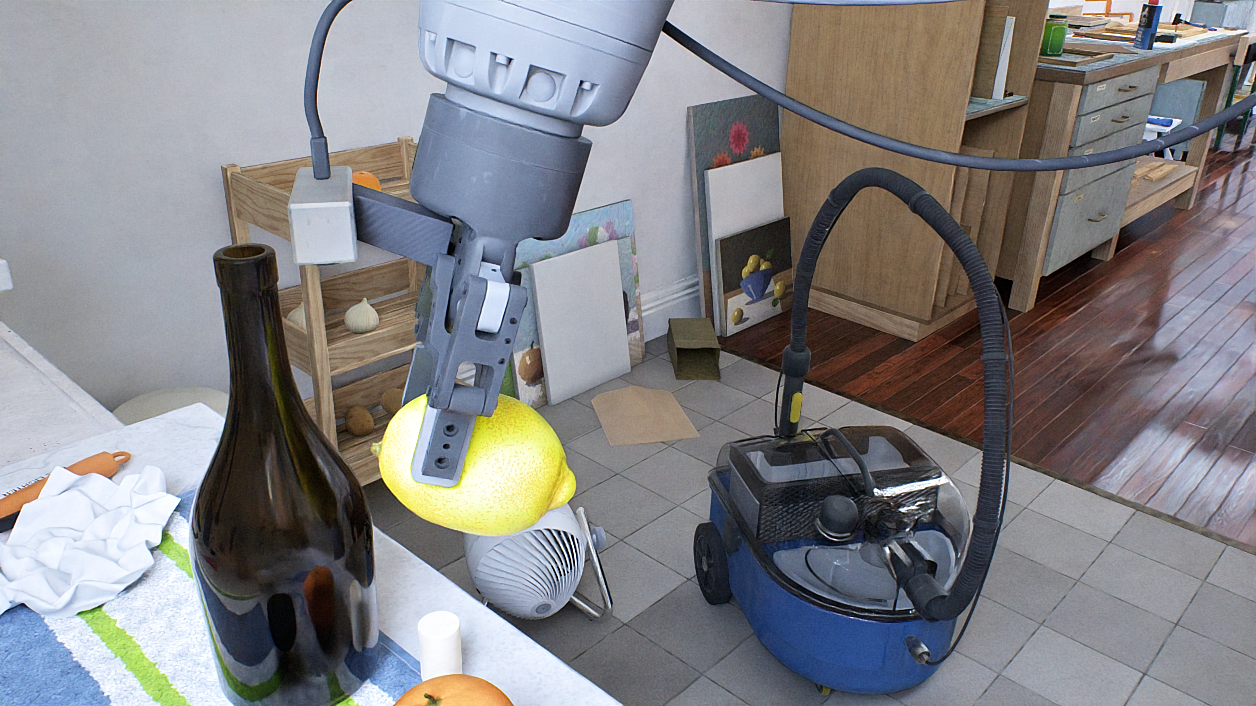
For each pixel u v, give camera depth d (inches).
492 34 15.15
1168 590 82.79
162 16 72.10
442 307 17.02
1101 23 180.68
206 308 81.61
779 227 133.71
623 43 15.73
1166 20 211.31
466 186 16.26
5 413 37.31
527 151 16.16
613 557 84.47
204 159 77.65
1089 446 105.05
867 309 132.72
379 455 18.78
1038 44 126.05
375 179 79.73
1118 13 189.45
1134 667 74.10
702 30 117.11
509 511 18.31
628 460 99.30
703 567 78.76
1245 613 80.36
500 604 71.33
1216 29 177.47
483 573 71.28
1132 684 72.44
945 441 105.02
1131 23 176.36
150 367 79.62
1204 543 89.27
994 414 54.59
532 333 106.68
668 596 79.92
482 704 18.79
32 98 67.54
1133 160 153.39
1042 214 134.34
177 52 73.65
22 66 66.51
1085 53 139.32
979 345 128.87
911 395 114.81
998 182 134.80
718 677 71.70
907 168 122.79
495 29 15.11
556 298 107.54
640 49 16.16
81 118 70.19
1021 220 137.17
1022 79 128.67
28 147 68.28
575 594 79.77
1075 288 150.05
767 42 127.30
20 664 22.68
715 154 123.62
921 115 119.52
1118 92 138.03
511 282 17.60
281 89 80.57
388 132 89.36
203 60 75.24
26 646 23.23
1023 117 129.98
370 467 83.29
